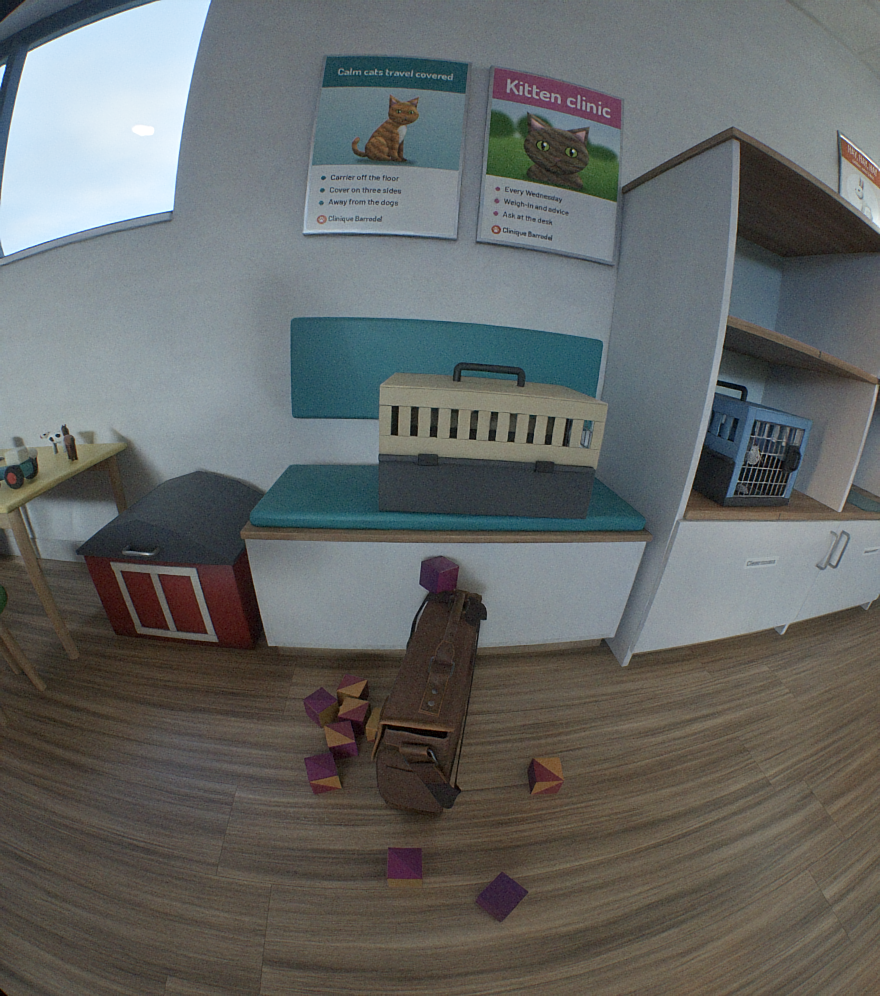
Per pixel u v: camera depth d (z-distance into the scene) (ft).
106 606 2.929
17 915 0.688
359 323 3.325
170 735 2.289
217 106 2.307
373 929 1.389
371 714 2.643
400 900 1.569
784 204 2.267
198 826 1.729
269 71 2.235
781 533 3.035
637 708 2.997
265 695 2.857
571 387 3.811
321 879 1.618
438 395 2.429
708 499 3.074
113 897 1.109
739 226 3.097
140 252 2.804
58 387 3.148
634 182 2.892
